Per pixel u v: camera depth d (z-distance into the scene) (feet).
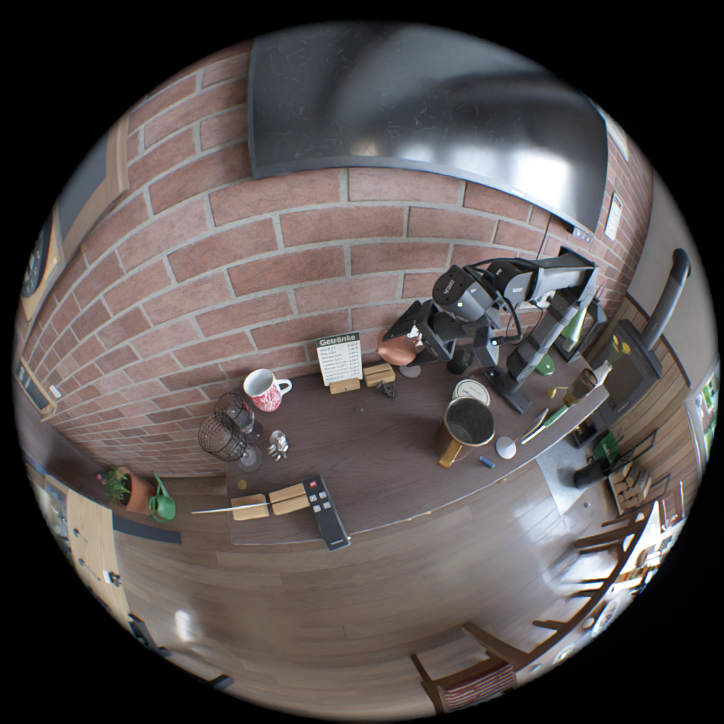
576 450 3.894
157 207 0.619
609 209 0.983
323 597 2.389
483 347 0.855
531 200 0.929
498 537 2.975
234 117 0.416
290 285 1.400
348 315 1.733
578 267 0.739
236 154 0.623
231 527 1.152
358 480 1.470
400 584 2.588
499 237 1.406
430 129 0.589
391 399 1.923
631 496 1.916
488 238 1.405
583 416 1.683
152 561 1.890
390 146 0.667
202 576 2.177
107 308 0.845
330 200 1.025
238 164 0.677
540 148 0.564
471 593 2.260
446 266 1.574
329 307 1.621
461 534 3.149
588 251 1.588
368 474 1.500
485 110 0.431
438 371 2.128
